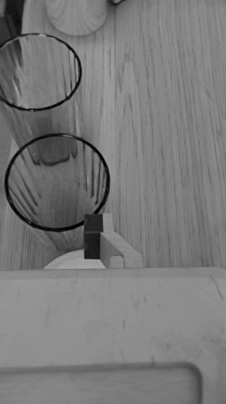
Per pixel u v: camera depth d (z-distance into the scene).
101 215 0.166
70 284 0.117
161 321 0.107
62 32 0.365
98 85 0.349
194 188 0.321
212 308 0.111
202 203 0.317
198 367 0.095
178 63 0.365
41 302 0.111
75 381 0.093
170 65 0.363
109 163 0.323
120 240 0.150
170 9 0.388
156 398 0.090
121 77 0.354
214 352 0.099
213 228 0.310
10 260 0.288
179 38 0.376
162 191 0.318
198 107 0.349
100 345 0.099
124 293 0.115
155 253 0.299
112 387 0.092
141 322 0.106
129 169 0.322
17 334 0.101
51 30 0.367
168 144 0.334
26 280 0.118
